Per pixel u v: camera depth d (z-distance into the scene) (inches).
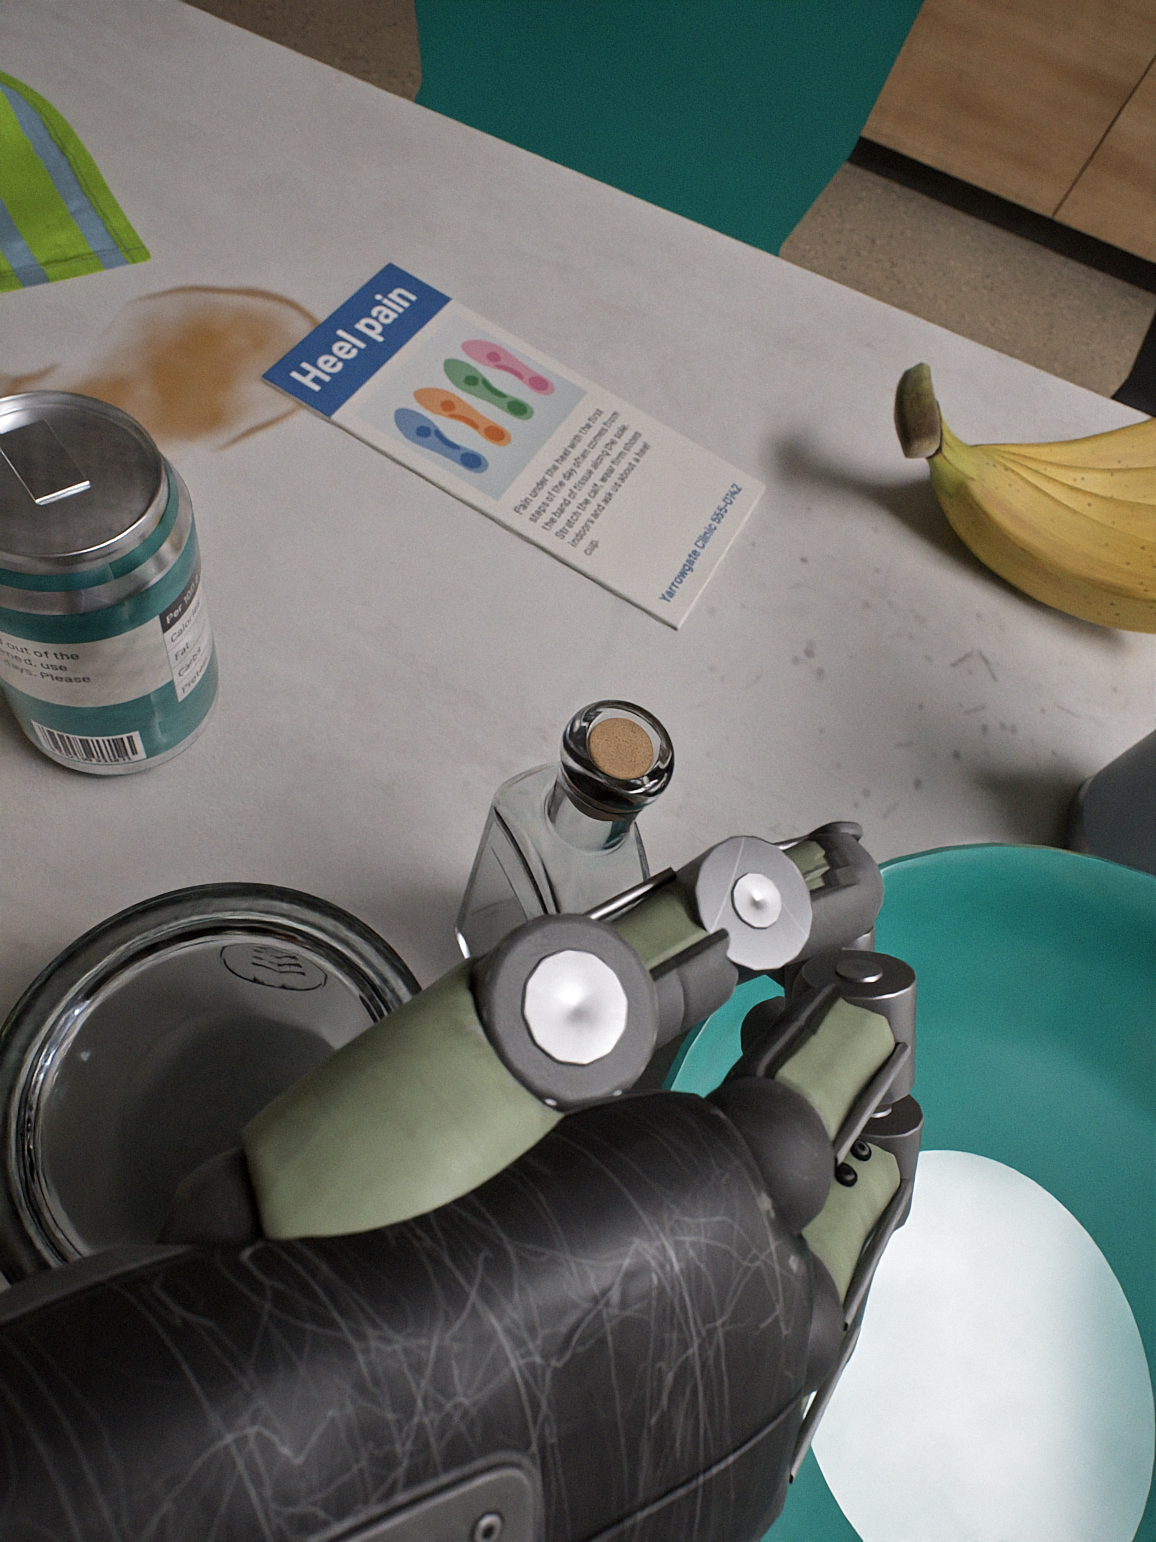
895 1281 13.01
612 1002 4.81
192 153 19.64
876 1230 5.82
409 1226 3.93
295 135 20.57
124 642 11.21
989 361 22.60
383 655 15.68
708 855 5.43
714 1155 4.47
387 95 21.84
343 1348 3.58
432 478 17.30
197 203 19.08
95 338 17.11
